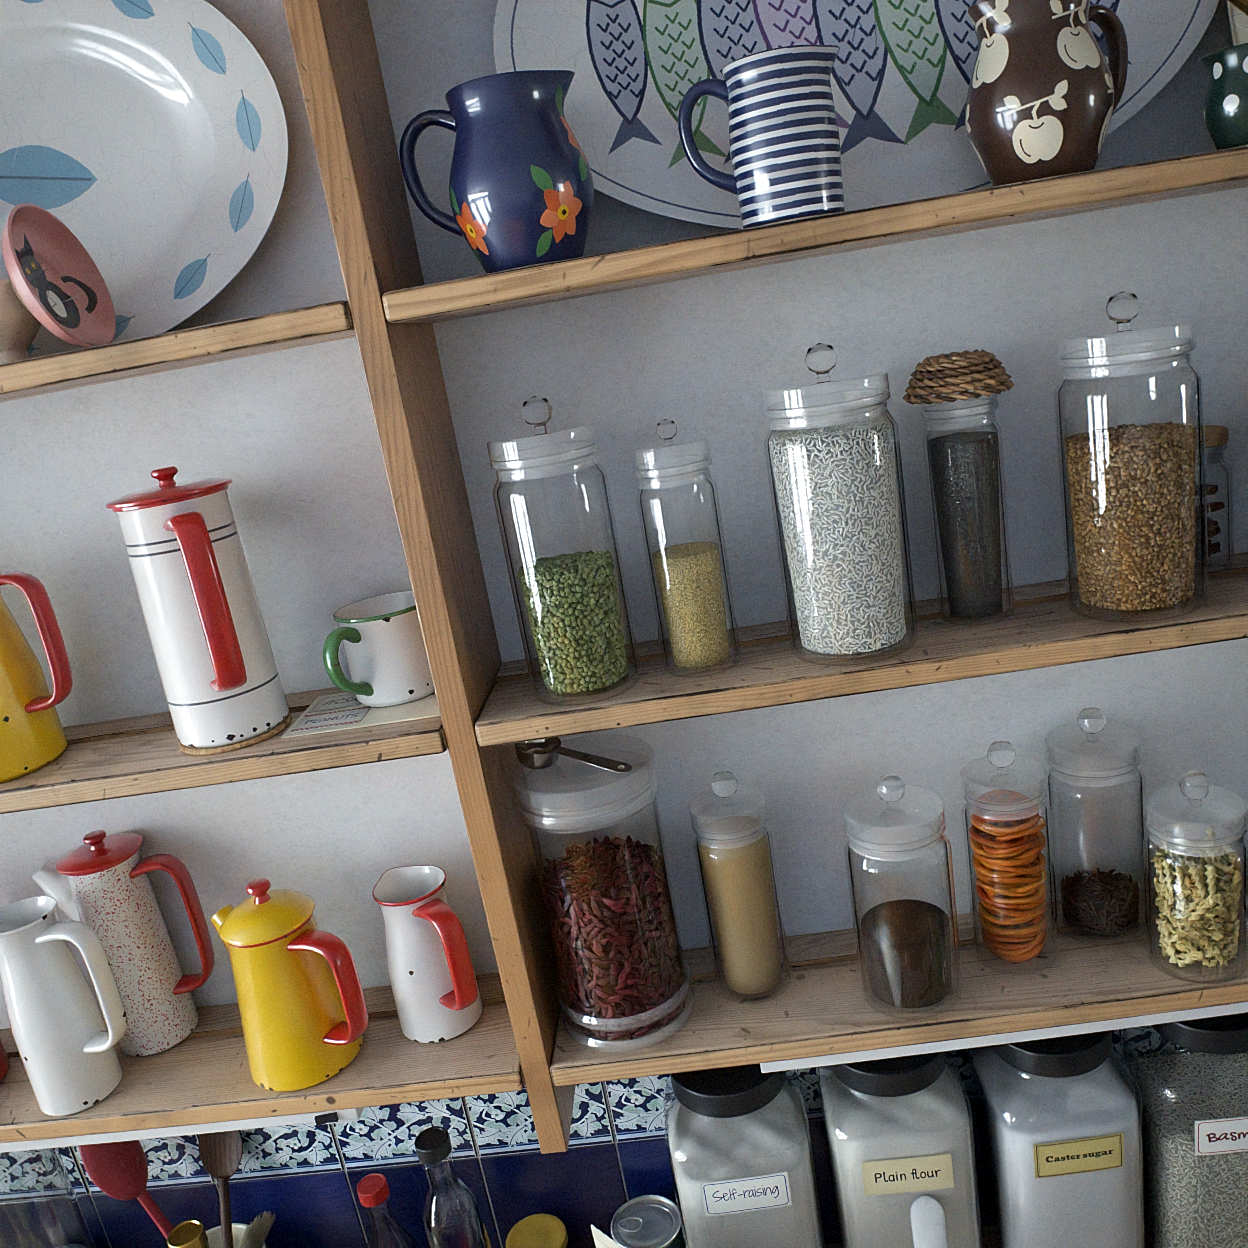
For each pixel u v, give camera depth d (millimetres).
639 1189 1145
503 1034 984
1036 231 876
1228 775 1001
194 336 767
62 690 896
